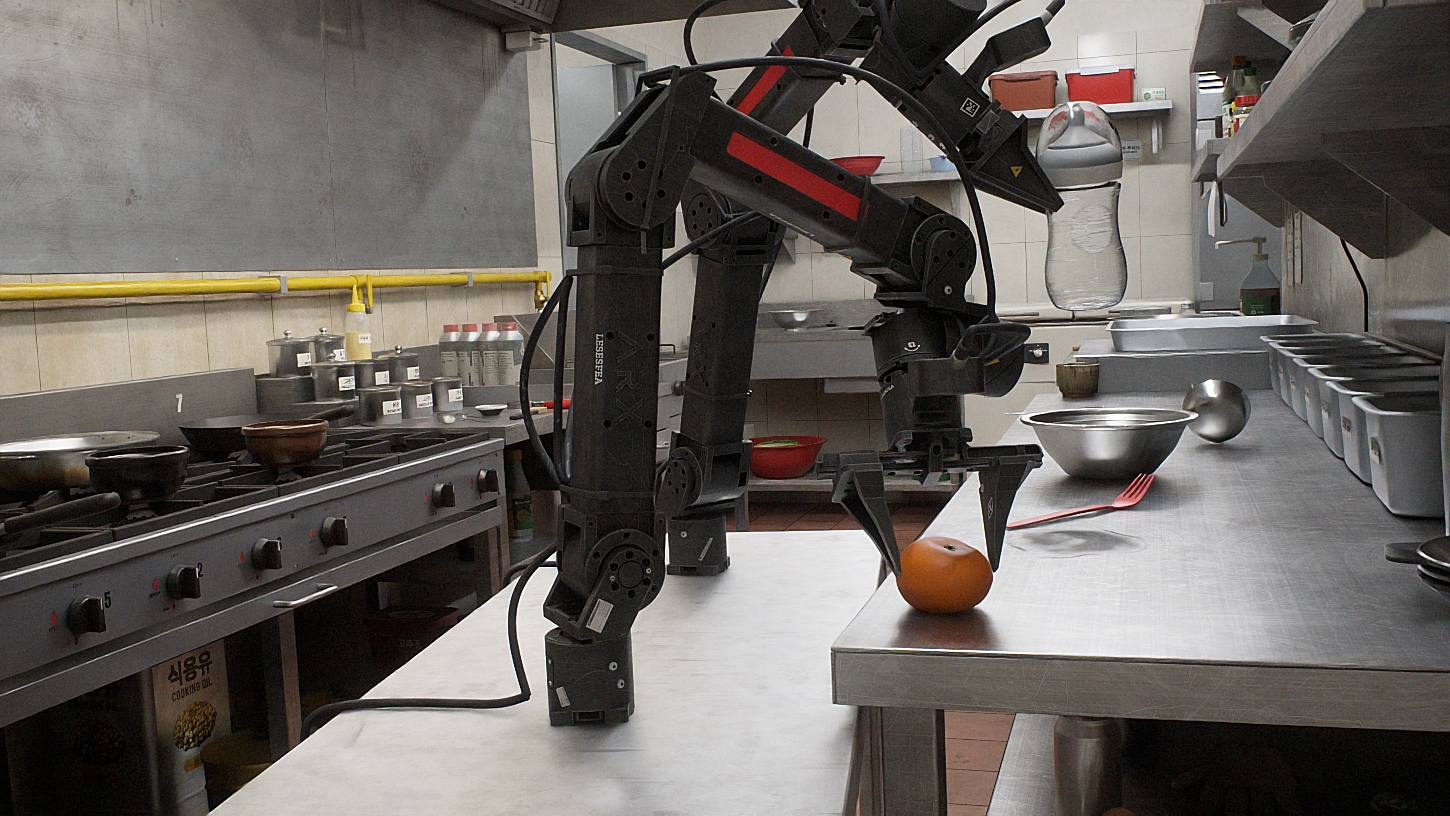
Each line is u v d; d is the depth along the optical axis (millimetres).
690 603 1303
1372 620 920
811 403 6669
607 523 956
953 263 1045
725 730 931
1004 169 1135
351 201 3661
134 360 2868
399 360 3333
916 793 923
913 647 907
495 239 4469
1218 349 2636
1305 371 1881
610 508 953
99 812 2463
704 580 1400
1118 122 6135
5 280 2544
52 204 2654
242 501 2096
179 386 2814
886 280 1084
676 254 1123
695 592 1348
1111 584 1058
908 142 6413
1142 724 1593
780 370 6079
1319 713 834
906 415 1026
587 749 905
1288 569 1081
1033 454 1039
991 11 1103
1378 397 1382
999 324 932
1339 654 846
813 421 6674
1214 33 3622
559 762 883
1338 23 911
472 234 4317
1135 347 2684
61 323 2675
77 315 2716
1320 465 1601
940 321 1069
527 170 4709
